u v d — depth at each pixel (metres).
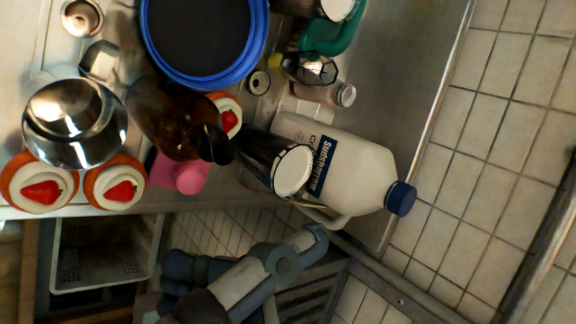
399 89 0.548
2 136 0.310
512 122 0.433
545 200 0.397
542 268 0.363
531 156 0.413
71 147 0.329
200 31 0.406
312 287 0.547
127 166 0.352
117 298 1.371
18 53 0.296
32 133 0.294
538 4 0.413
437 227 0.503
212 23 0.412
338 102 0.488
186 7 0.383
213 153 0.256
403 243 0.544
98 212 0.404
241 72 0.451
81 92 0.343
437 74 0.499
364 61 0.605
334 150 0.443
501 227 0.434
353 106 0.618
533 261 0.373
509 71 0.439
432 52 0.506
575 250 0.368
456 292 0.471
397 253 0.550
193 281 0.146
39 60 0.308
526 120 0.420
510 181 0.430
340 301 0.630
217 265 0.141
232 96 0.422
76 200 0.384
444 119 0.507
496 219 0.440
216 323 0.099
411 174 0.530
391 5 0.567
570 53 0.385
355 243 0.617
